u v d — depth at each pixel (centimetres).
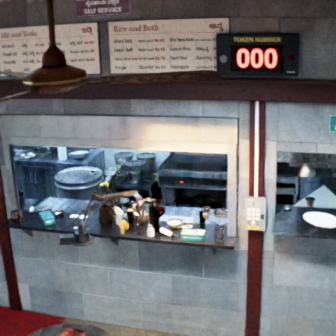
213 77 181.2
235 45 377.2
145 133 422.0
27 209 502.7
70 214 487.1
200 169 656.9
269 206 414.0
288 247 419.7
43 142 452.9
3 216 487.7
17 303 515.1
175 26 390.8
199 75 183.7
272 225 418.0
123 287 476.3
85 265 480.8
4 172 476.0
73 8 410.6
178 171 650.9
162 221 463.9
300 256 419.1
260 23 374.4
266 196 412.3
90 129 434.7
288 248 420.0
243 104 395.8
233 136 402.4
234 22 379.4
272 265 428.3
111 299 484.2
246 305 442.8
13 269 503.8
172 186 664.6
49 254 489.0
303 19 364.9
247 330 449.1
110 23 404.1
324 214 418.0
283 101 381.8
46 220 462.8
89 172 668.3
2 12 428.9
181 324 470.8
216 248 438.0
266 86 381.9
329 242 408.6
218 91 393.1
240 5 374.4
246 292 442.5
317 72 373.2
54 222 467.0
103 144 437.1
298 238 415.0
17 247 497.8
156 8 392.3
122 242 462.0
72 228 456.2
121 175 724.4
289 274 426.5
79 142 442.9
